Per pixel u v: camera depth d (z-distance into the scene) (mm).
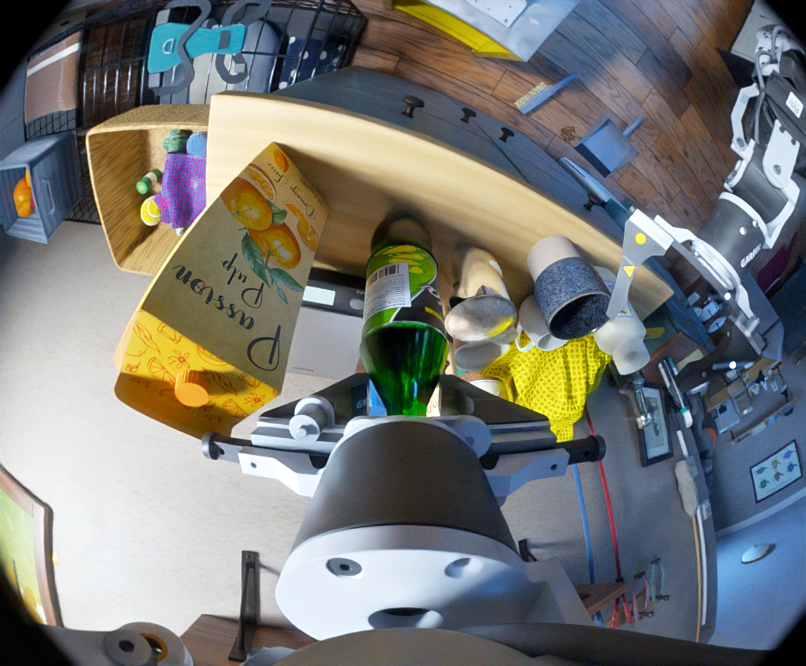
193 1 143
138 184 349
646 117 782
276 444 105
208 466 368
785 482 1041
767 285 1588
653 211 1178
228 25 211
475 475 70
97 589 118
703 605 402
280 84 706
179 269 109
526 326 371
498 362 423
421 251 238
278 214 191
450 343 368
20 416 161
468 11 331
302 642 220
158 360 105
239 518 344
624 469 732
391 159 235
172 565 240
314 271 321
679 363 853
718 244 134
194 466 356
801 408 1128
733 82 420
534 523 529
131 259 423
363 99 289
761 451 1564
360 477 60
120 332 396
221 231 139
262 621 251
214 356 118
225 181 227
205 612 217
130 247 425
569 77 677
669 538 620
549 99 812
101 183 264
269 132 199
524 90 795
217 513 332
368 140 219
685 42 403
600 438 110
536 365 405
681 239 167
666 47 473
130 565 194
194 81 552
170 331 100
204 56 491
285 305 175
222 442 103
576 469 582
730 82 432
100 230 467
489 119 694
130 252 426
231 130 188
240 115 179
